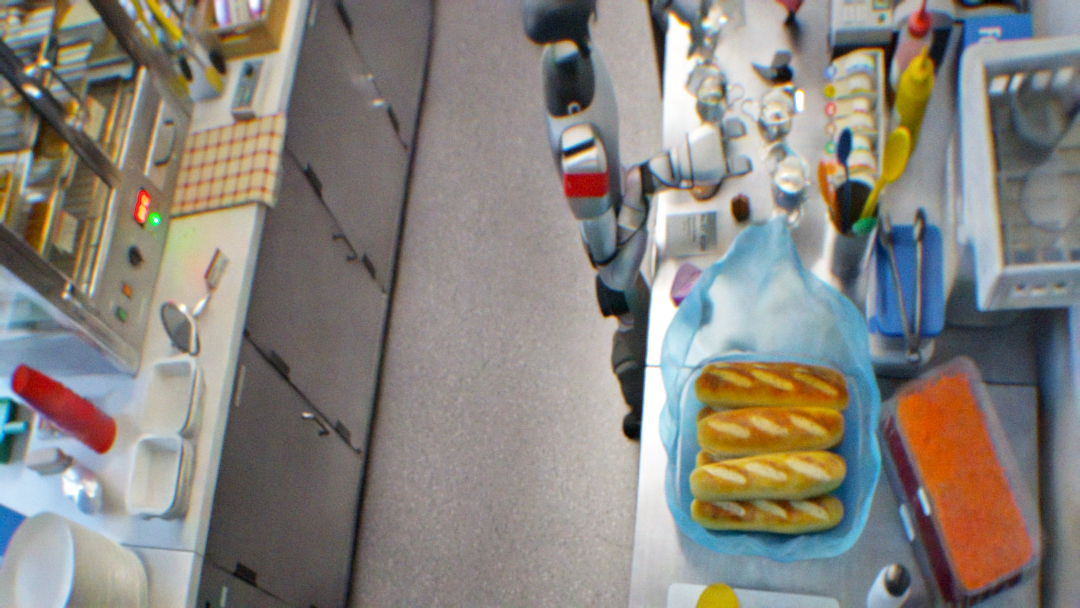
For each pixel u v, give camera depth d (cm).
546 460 255.4
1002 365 135.4
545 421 257.9
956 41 148.2
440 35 300.3
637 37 274.3
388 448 272.9
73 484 184.4
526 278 269.3
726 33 153.6
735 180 156.7
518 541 253.3
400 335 279.7
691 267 150.6
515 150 280.1
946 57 148.2
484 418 264.4
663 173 144.3
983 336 137.2
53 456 190.3
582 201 146.6
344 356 243.7
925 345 132.7
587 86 143.2
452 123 290.4
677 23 167.2
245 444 197.3
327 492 239.3
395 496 268.8
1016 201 112.8
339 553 249.1
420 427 270.7
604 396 253.6
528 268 269.8
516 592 250.5
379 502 270.2
